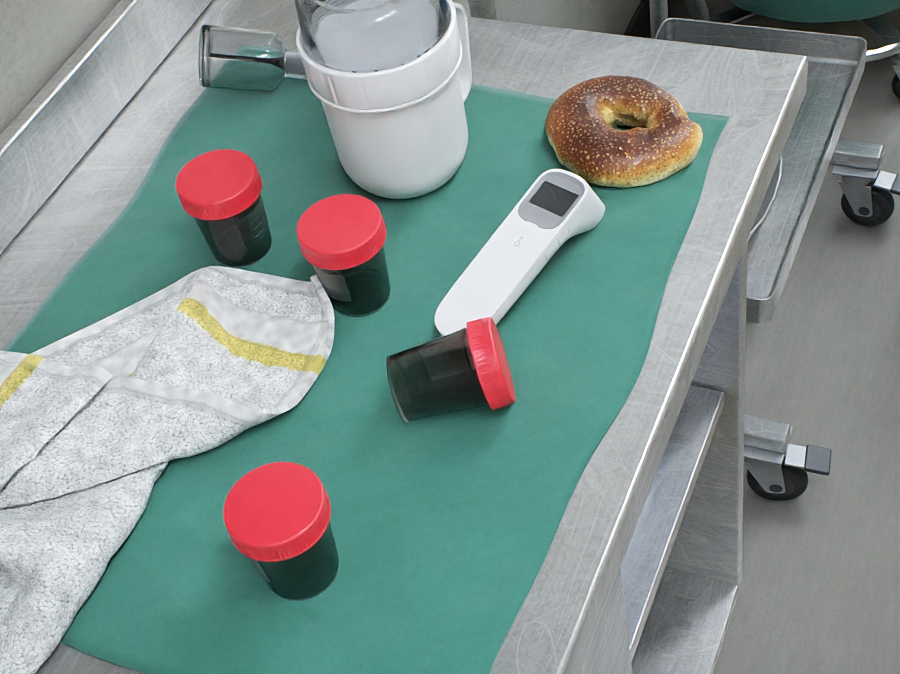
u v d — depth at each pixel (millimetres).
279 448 808
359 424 810
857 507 1703
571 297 852
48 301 921
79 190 997
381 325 861
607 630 853
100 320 902
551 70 1007
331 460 796
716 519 1438
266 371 844
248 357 854
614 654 887
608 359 814
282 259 915
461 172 946
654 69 989
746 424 1640
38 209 987
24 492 789
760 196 917
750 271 1581
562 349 825
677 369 803
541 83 999
